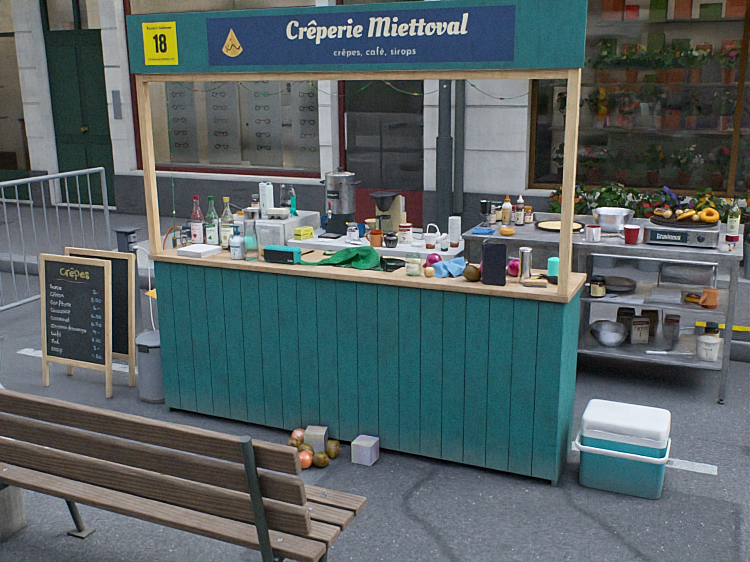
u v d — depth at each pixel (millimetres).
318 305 3949
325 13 3552
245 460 2258
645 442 3507
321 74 3645
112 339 4943
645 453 3521
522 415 3643
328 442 3978
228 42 3786
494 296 3562
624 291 4925
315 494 2761
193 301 4263
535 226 5179
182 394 4450
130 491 2619
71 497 2780
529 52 3234
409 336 3784
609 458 3596
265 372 4180
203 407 4410
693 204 7110
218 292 4181
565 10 3141
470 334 3653
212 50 3831
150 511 2663
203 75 3902
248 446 2241
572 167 3285
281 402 4183
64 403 2567
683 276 4877
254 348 4172
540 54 3219
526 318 3525
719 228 4520
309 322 3994
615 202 7132
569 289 3522
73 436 2606
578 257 4704
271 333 4105
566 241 3367
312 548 2446
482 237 4893
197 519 2613
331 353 3985
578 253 4698
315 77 3661
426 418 3851
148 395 4663
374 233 5248
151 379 4631
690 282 4869
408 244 5350
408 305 3747
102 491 2795
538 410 3605
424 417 3855
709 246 4459
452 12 3322
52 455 2707
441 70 3414
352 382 3975
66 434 2617
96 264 4657
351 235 5462
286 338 4074
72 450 2645
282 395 4170
